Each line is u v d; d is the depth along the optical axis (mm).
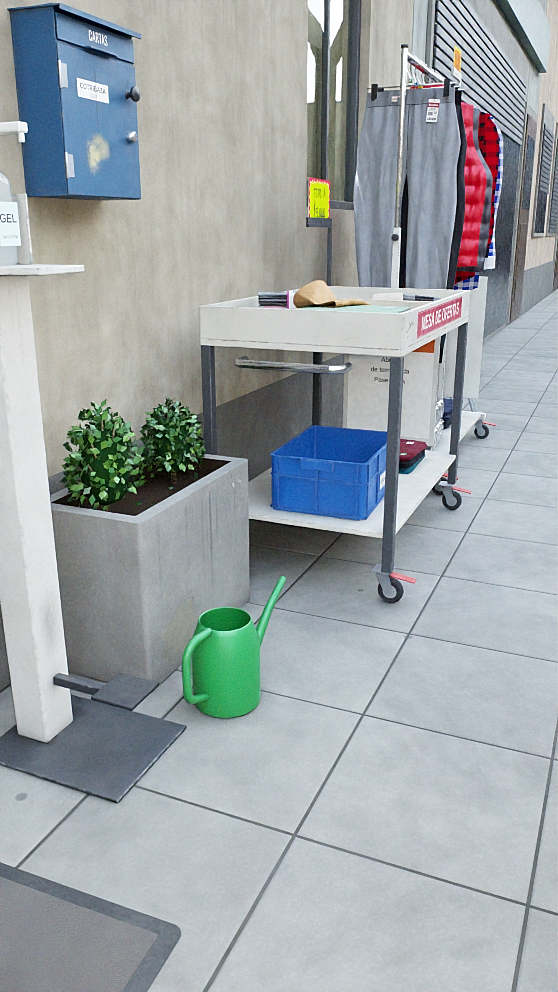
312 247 3233
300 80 2911
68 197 1736
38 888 1255
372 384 3118
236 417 2781
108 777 1513
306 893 1255
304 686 1832
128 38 1771
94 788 1483
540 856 1327
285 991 1089
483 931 1183
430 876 1291
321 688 1824
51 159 1632
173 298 2291
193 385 2467
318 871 1299
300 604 2236
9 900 1230
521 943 1165
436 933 1180
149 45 2019
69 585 1799
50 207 1759
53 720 1619
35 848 1350
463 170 2928
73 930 1177
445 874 1291
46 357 1814
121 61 1748
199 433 2089
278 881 1279
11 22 1573
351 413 3190
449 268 3057
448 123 2818
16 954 1136
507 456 3703
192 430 2027
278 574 2432
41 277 1763
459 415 2875
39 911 1211
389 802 1457
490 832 1382
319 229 3279
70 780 1504
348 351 2043
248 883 1275
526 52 7862
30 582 1497
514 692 1805
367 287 2885
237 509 2104
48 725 1605
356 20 3512
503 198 7418
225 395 2680
